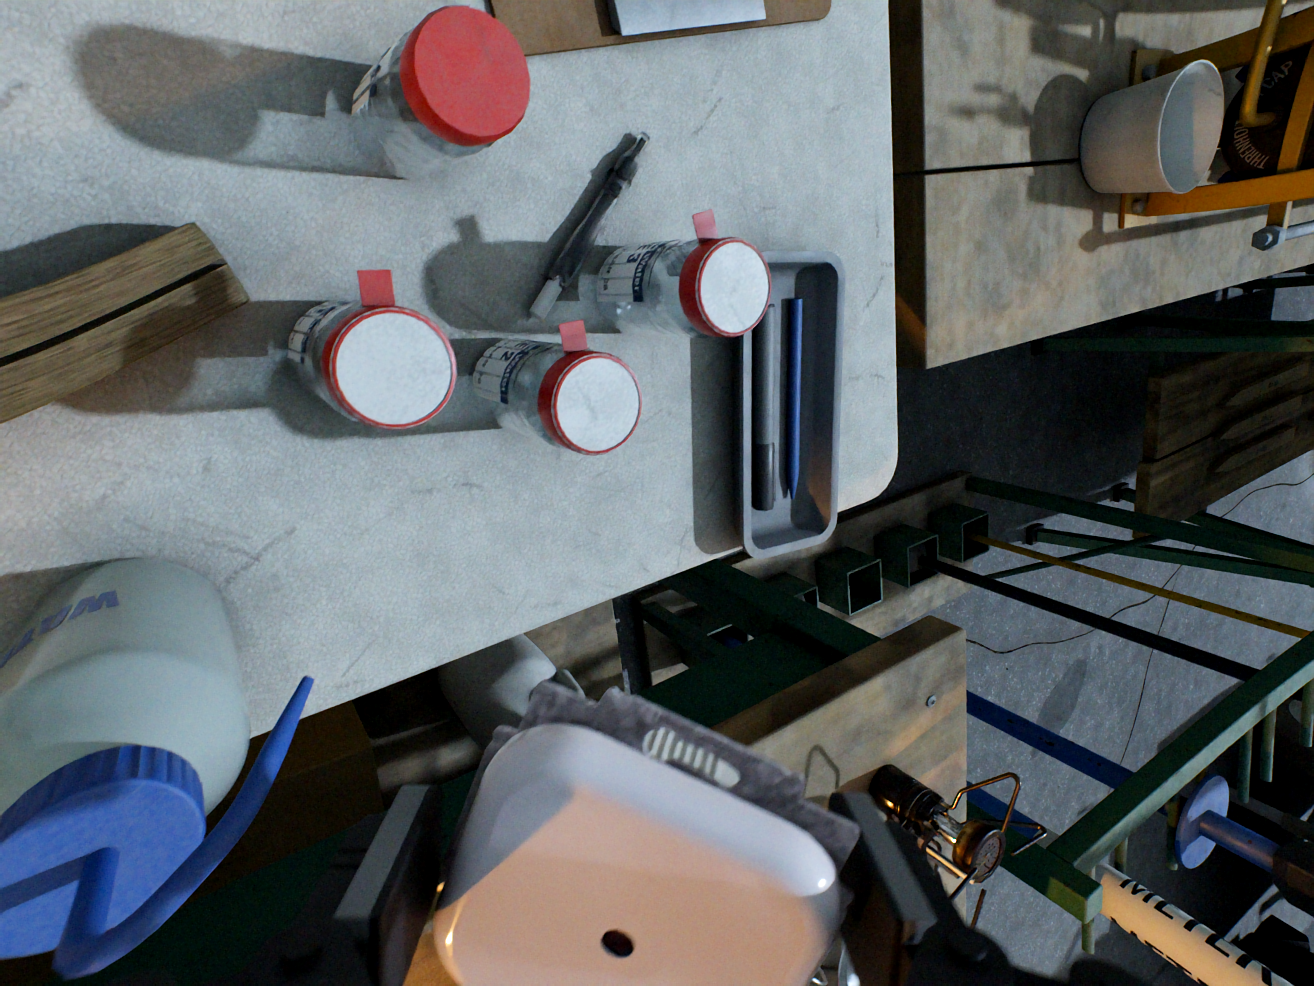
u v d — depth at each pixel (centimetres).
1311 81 84.4
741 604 73.9
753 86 46.2
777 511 53.5
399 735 96.4
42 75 29.3
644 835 12.2
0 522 30.9
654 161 43.5
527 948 13.3
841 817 14.4
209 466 34.3
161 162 31.3
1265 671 101.3
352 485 37.8
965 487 185.5
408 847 12.5
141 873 21.3
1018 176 83.1
